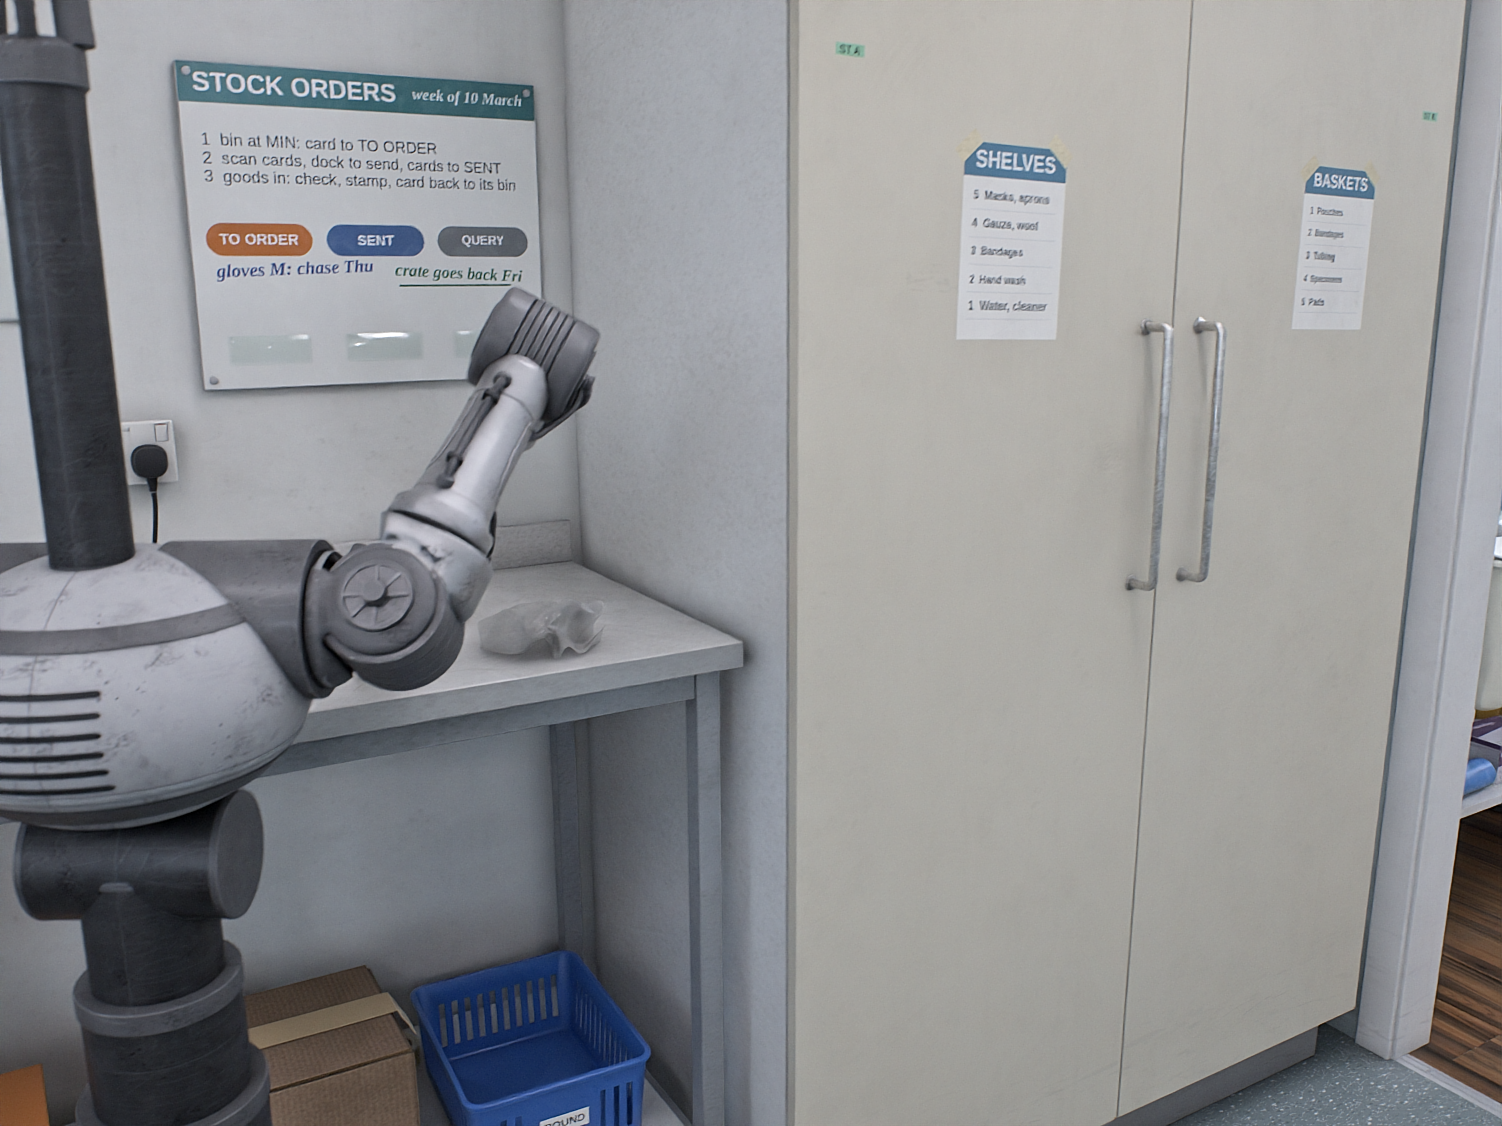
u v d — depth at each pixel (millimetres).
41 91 729
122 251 1481
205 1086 881
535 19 1672
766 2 1249
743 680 1456
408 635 821
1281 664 1772
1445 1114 1963
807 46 1216
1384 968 2090
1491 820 3058
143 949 850
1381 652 1890
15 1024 1582
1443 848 2052
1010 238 1383
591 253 1695
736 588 1445
